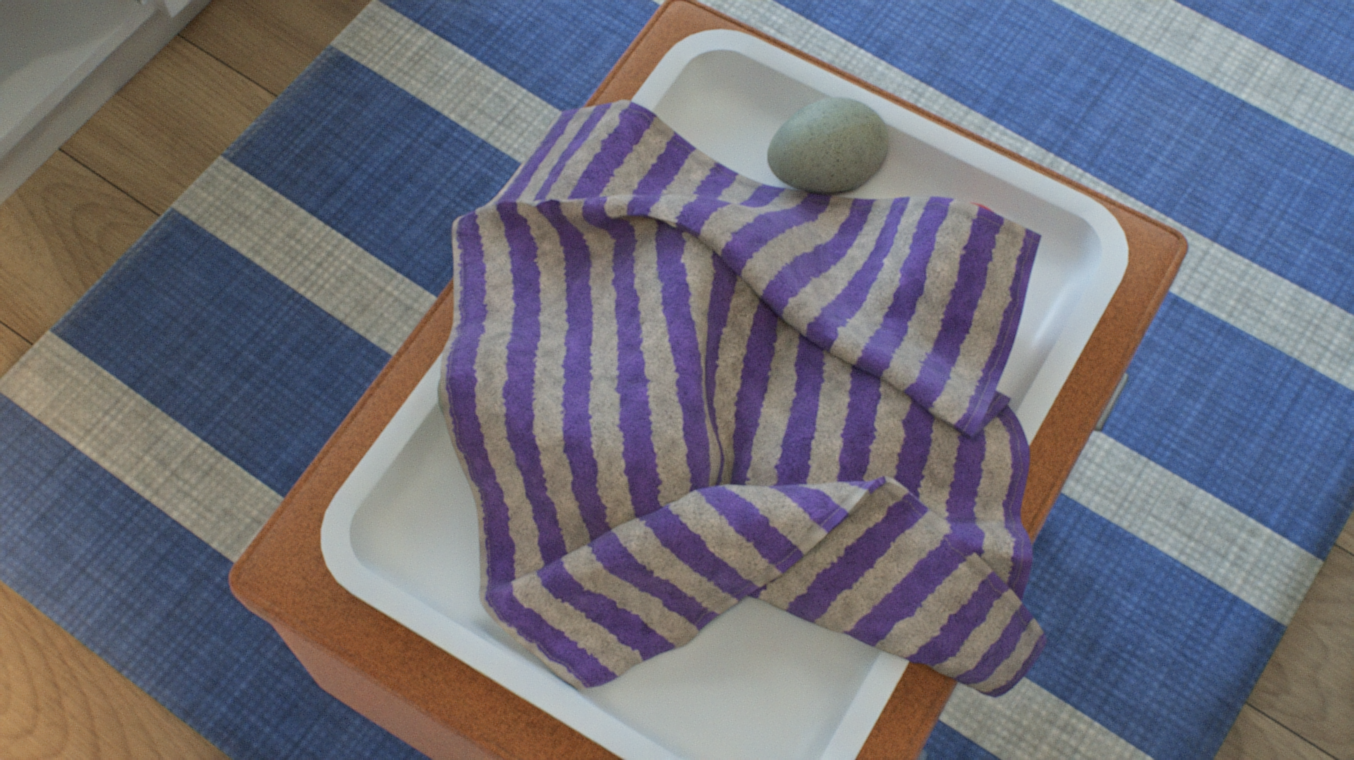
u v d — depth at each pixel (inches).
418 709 35.48
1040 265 39.79
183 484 52.76
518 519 36.07
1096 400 38.47
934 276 36.44
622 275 37.00
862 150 38.98
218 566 51.48
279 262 56.33
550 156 41.09
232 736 49.09
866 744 34.79
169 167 58.52
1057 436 37.98
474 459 35.76
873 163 39.38
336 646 35.85
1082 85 59.50
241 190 57.59
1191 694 49.42
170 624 50.63
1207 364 54.41
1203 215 57.03
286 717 49.32
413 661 35.63
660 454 34.28
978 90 59.44
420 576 36.29
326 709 49.43
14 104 56.05
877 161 39.47
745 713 34.91
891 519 34.74
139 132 59.19
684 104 41.67
